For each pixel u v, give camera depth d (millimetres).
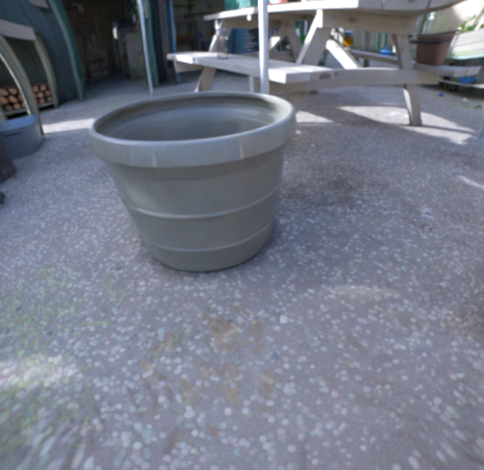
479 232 977
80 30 4979
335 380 594
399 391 558
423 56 1704
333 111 2327
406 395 548
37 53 3102
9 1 2913
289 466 459
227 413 549
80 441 493
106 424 521
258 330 702
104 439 496
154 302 785
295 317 729
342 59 1681
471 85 2891
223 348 667
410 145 1681
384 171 1395
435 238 963
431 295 763
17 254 969
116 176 731
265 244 971
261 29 887
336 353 645
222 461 471
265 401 566
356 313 732
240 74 4056
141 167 616
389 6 1125
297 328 703
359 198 1194
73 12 4823
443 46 1610
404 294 773
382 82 1635
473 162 1498
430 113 2343
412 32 1541
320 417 533
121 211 1178
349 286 806
